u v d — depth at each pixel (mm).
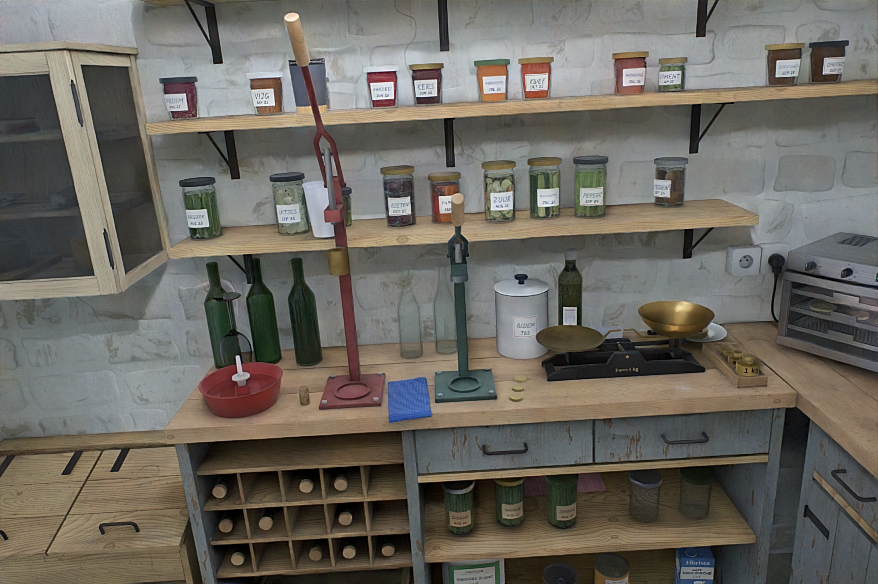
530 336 1759
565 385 1618
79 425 2007
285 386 1698
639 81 1576
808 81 1749
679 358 1727
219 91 1724
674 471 1989
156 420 2007
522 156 1790
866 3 1694
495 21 1684
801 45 1557
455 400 1564
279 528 1704
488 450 1582
